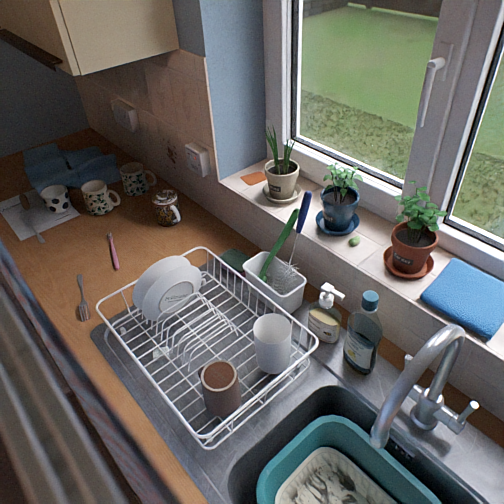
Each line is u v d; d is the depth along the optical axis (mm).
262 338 1003
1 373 154
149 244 1384
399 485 876
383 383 968
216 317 1146
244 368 1023
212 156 1307
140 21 1074
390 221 1158
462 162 950
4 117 1821
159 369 1002
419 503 848
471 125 895
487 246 991
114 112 1661
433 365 976
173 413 943
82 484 124
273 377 1001
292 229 1158
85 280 1268
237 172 1386
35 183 1607
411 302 937
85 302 1189
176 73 1244
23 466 128
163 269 1044
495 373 847
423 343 968
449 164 944
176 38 1160
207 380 868
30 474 126
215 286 1235
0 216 1539
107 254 1354
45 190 1539
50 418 139
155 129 1528
